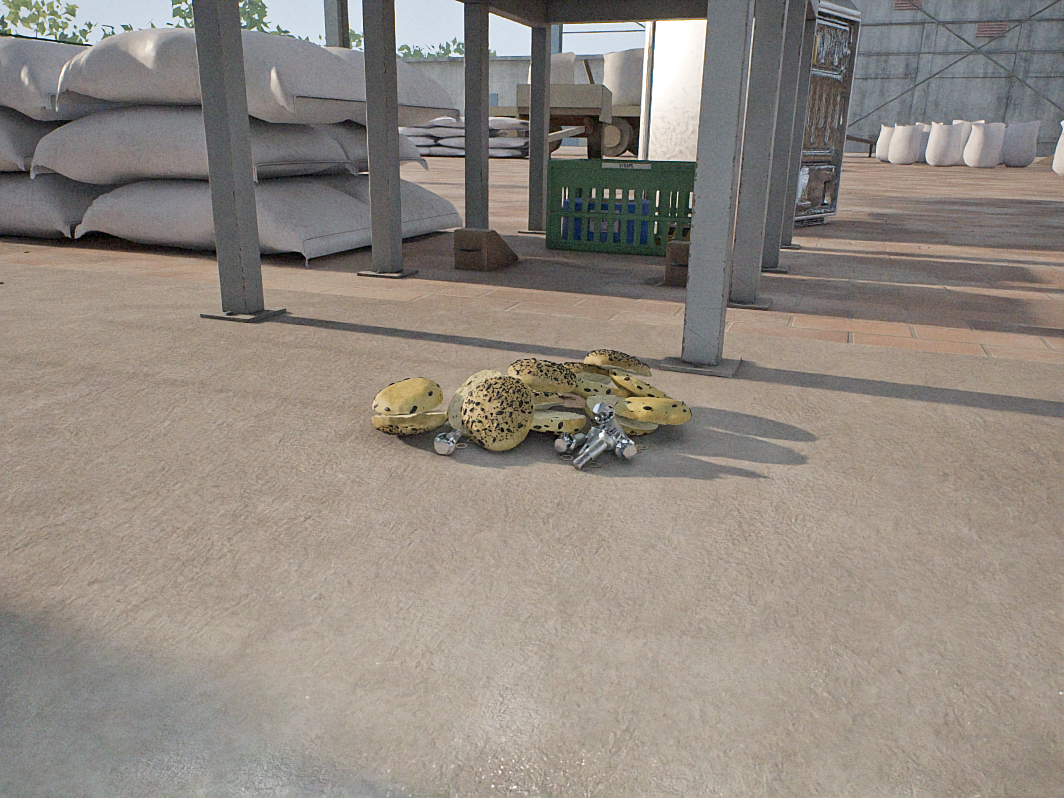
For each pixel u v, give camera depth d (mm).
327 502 825
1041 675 575
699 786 471
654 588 678
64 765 478
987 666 584
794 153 2783
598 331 1580
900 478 910
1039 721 529
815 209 3642
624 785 470
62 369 1266
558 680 561
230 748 493
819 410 1137
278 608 639
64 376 1230
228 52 1498
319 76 2331
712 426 1065
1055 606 662
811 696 549
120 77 2379
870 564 723
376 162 2075
